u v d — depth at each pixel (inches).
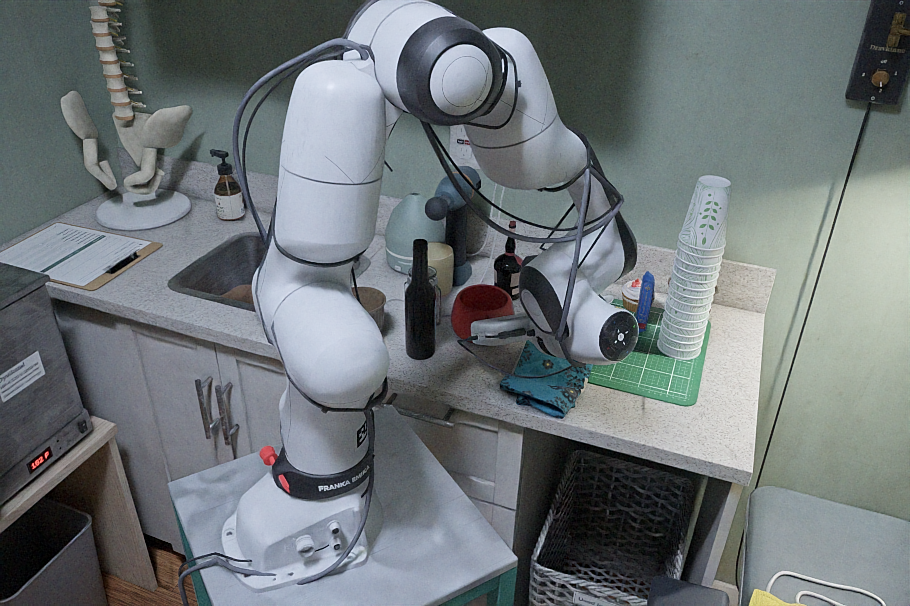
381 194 68.37
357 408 33.13
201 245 67.45
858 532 53.70
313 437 35.76
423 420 51.11
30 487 58.60
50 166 70.06
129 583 76.99
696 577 56.44
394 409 50.14
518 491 53.68
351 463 37.52
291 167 30.02
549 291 39.28
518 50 31.52
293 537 37.65
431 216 55.62
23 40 64.53
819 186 53.98
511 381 48.95
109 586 76.59
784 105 52.26
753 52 51.37
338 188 29.95
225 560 39.21
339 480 37.35
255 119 69.52
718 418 48.53
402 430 48.36
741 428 47.73
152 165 67.61
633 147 57.70
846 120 51.23
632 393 50.49
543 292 39.41
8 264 57.18
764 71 51.69
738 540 72.36
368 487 38.62
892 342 57.45
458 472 55.17
